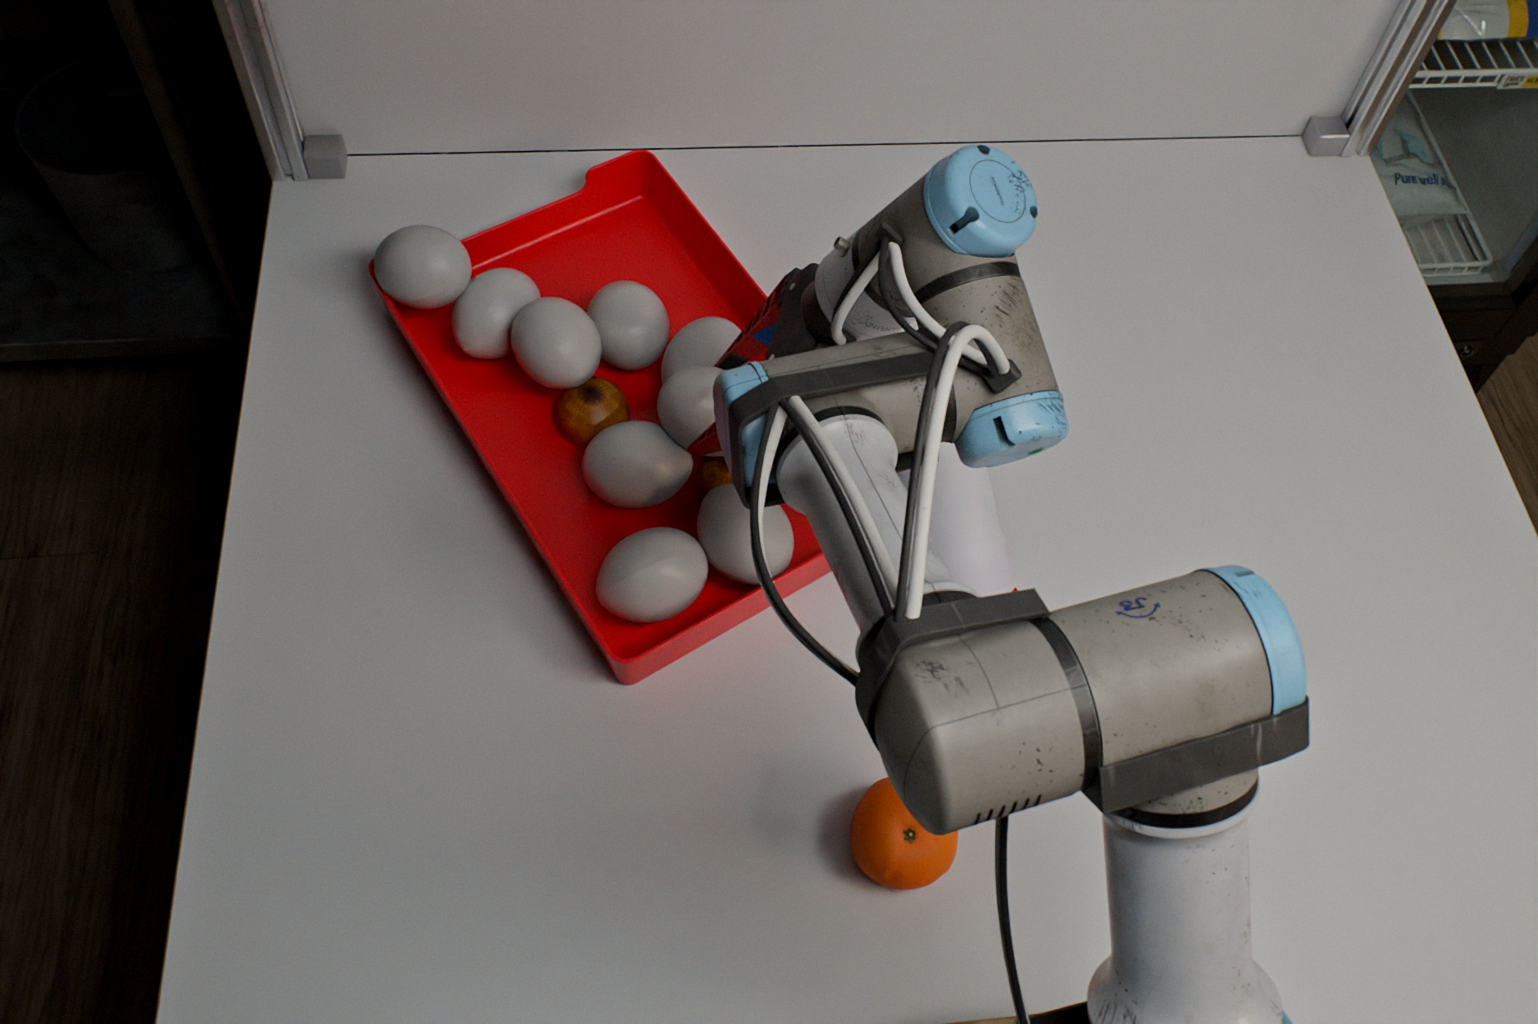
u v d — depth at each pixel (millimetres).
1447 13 1202
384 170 1218
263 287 1137
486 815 917
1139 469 1117
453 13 1116
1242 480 1120
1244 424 1151
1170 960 635
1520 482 2148
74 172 1843
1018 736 564
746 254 1203
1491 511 1126
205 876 879
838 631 1014
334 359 1104
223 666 956
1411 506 1121
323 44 1125
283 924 868
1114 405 1150
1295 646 597
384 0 1098
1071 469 1111
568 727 955
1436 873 954
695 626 947
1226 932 633
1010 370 734
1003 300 760
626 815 925
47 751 1715
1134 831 614
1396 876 951
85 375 2018
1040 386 751
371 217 1188
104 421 1979
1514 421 2213
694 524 1047
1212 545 1084
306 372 1095
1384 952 921
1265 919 926
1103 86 1266
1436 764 999
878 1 1157
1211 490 1112
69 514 1894
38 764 1705
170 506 1915
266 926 866
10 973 1573
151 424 1983
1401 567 1088
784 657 999
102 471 1935
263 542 1011
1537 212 1786
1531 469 2164
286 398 1080
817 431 676
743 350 1015
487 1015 850
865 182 1263
